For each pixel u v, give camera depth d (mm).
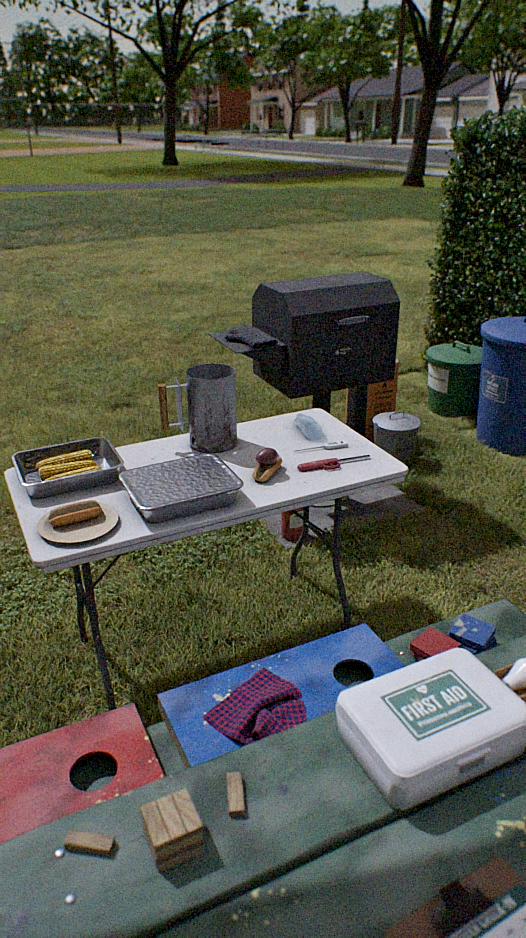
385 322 3149
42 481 2228
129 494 2015
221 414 2350
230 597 2805
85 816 1131
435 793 1150
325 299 3016
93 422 4429
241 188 18760
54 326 6537
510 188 4342
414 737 1150
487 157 4471
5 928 976
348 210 14121
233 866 1053
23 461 2288
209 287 8013
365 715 1193
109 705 2242
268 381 3270
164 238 11008
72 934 968
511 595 2867
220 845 1084
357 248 10156
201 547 3133
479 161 4519
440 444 4114
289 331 2969
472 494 3578
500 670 1380
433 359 4426
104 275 8652
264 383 5086
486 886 1019
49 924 980
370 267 8872
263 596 2830
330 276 3256
